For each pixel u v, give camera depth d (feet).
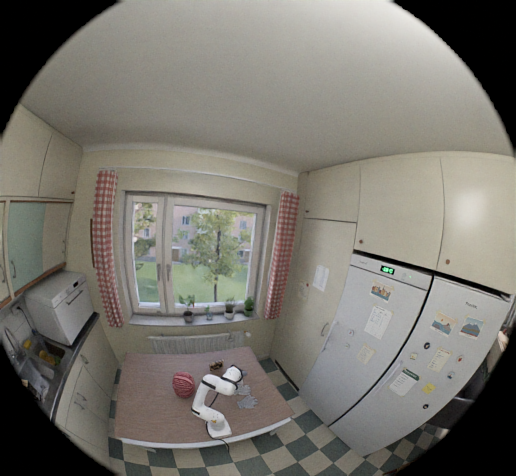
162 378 2.326
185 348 4.233
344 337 2.970
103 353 2.545
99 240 2.500
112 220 2.869
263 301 5.484
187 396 2.020
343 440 1.333
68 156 1.595
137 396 1.519
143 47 0.449
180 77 1.162
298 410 3.144
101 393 1.361
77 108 0.769
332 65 0.835
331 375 2.939
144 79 0.989
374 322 2.364
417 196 1.782
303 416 2.843
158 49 0.573
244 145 3.511
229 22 0.417
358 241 3.109
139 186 3.295
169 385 2.201
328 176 3.950
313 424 2.416
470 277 0.709
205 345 4.501
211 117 2.282
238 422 1.634
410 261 1.934
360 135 2.060
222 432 1.246
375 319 2.361
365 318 2.593
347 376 2.496
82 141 1.845
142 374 2.185
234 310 5.427
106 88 0.795
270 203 4.961
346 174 3.377
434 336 1.067
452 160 0.914
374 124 1.596
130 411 1.051
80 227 2.595
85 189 2.509
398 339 1.746
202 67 1.051
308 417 2.764
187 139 3.161
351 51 0.536
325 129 2.250
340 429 1.713
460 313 0.721
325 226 4.085
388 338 1.957
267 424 1.615
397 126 1.348
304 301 4.618
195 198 4.304
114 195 2.774
